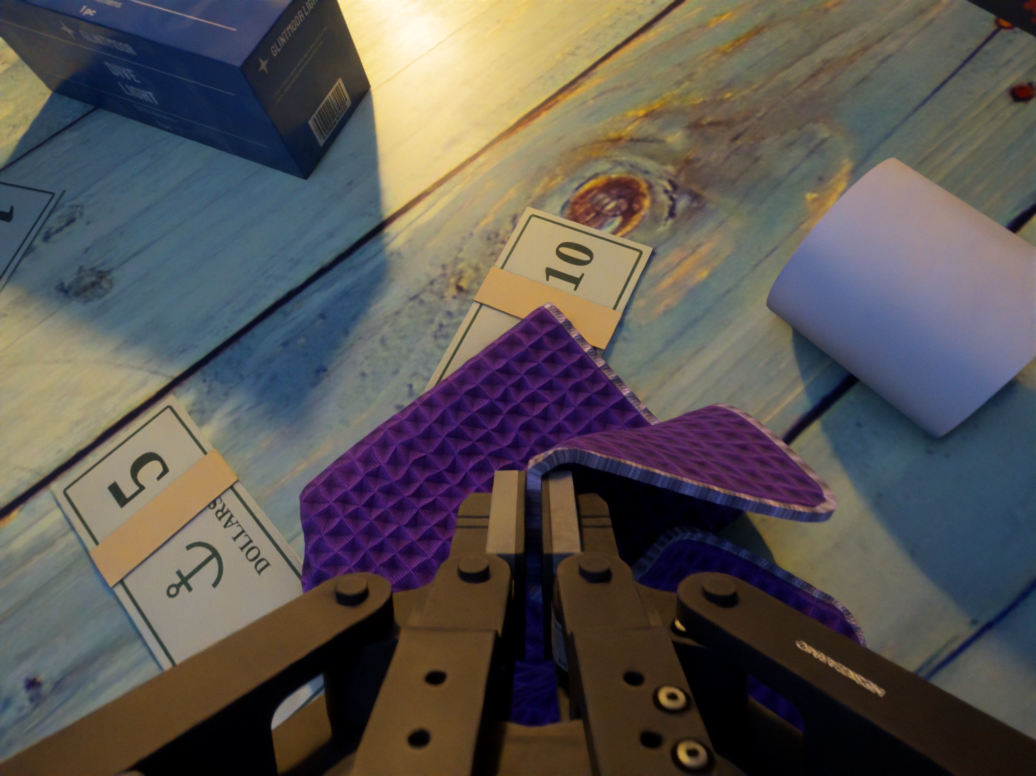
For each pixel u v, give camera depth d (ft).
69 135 1.332
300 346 1.090
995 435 0.915
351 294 1.117
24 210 1.263
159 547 0.982
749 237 1.074
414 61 1.303
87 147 1.314
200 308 1.140
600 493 0.805
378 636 0.342
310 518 0.901
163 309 1.148
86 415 1.086
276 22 1.025
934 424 0.819
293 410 1.047
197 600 0.946
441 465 0.946
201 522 0.989
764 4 1.258
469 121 1.230
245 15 1.036
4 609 0.978
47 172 1.300
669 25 1.265
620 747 0.234
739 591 0.345
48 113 1.363
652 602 0.365
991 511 0.879
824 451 0.932
